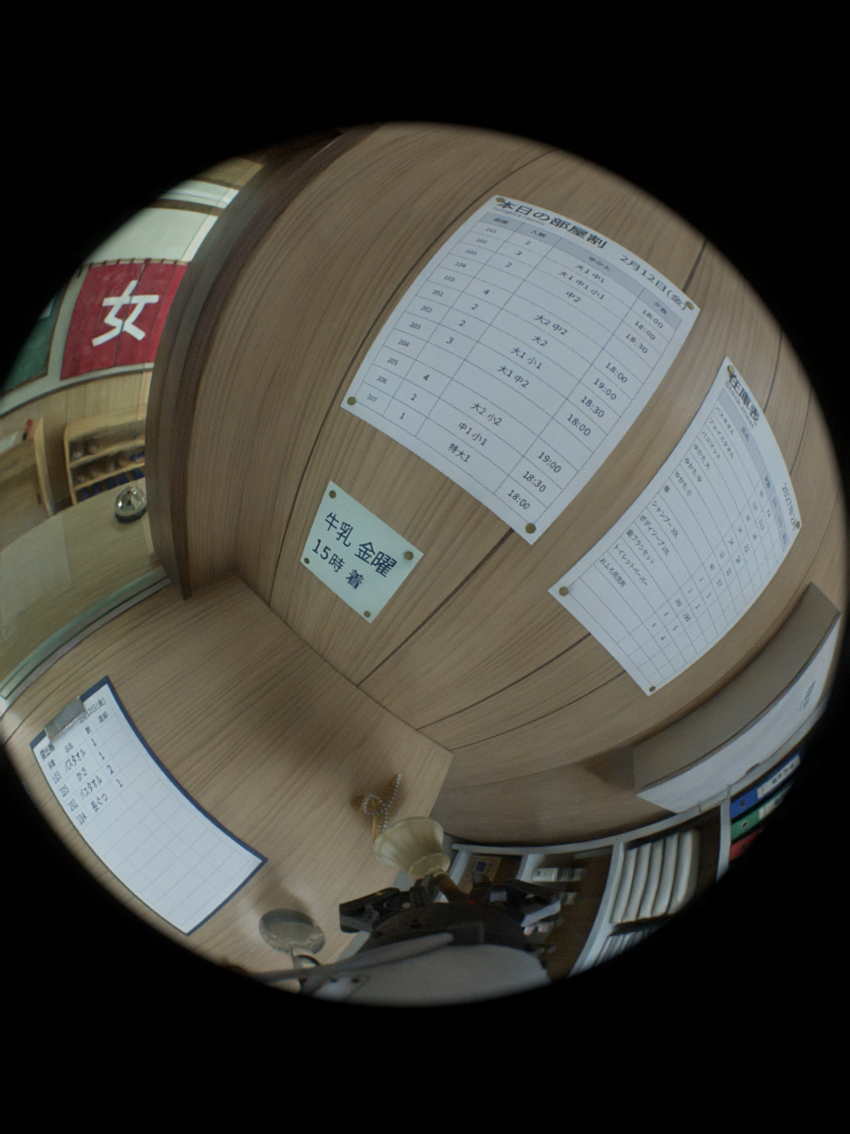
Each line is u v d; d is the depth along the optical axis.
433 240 0.100
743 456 0.066
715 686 0.134
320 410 0.219
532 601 0.213
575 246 0.057
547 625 0.215
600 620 0.188
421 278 0.126
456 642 0.267
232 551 0.377
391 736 0.349
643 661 0.179
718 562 0.112
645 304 0.062
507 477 0.180
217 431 0.211
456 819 0.611
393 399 0.188
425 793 0.296
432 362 0.162
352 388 0.196
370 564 0.268
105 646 0.177
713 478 0.095
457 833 0.758
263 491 0.297
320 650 0.387
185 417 0.157
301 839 0.175
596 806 0.313
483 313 0.128
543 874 0.367
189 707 0.222
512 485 0.181
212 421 0.196
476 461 0.185
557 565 0.191
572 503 0.168
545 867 0.429
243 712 0.264
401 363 0.171
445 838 0.823
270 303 0.137
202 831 0.114
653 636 0.167
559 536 0.182
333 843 0.188
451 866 0.686
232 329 0.132
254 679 0.306
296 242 0.087
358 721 0.344
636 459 0.131
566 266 0.076
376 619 0.301
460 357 0.153
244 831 0.148
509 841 0.637
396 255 0.118
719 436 0.078
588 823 0.366
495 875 0.501
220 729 0.230
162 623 0.265
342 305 0.160
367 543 0.259
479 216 0.068
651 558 0.149
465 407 0.170
